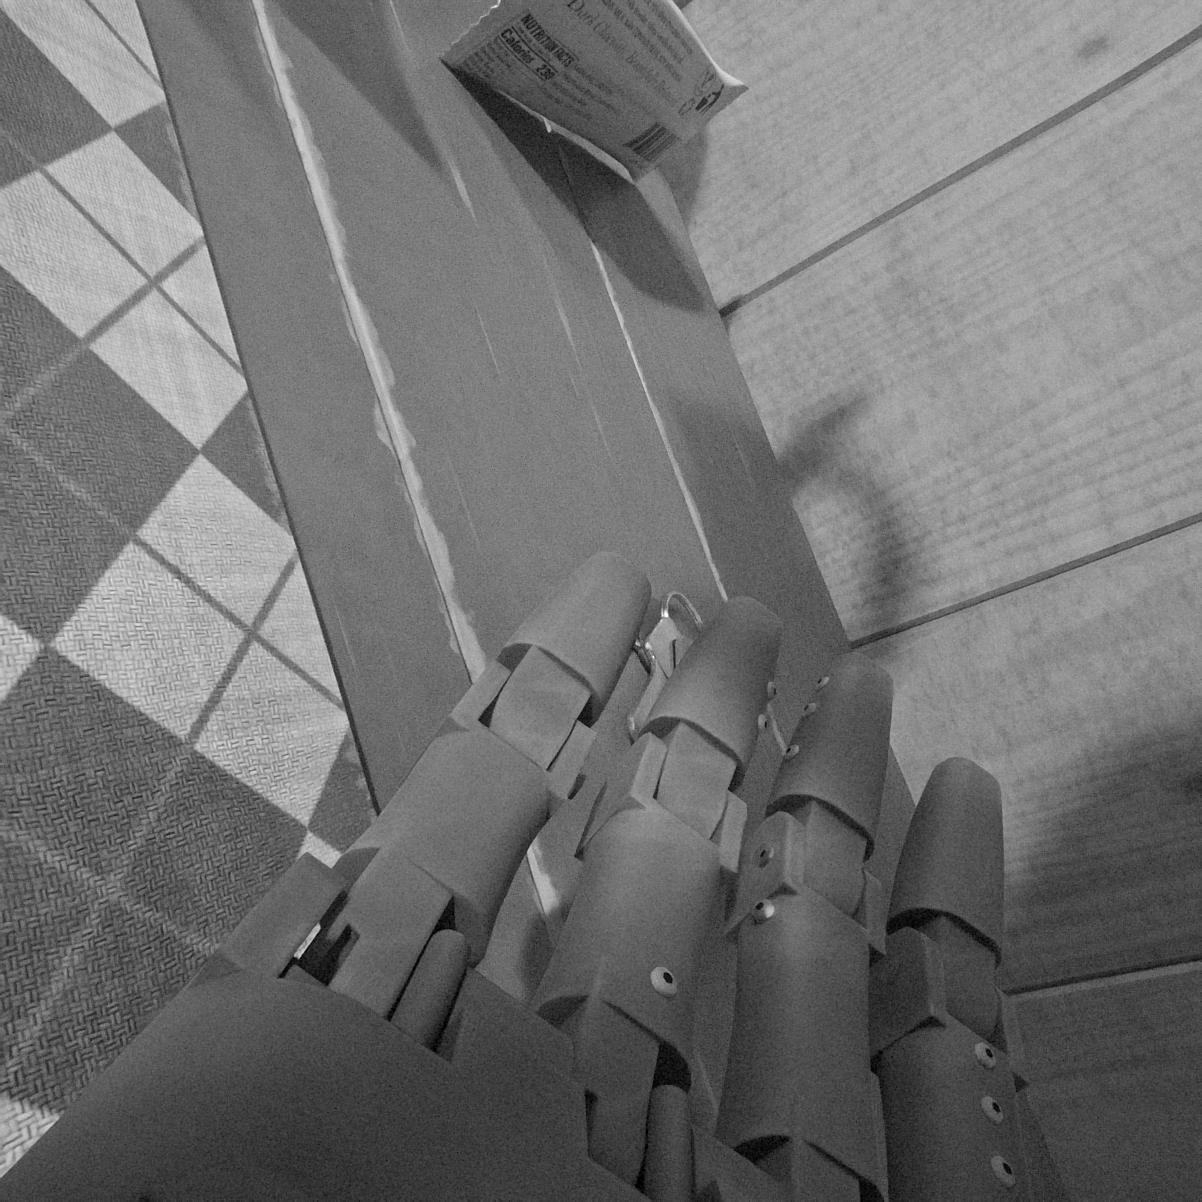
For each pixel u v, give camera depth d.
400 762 0.139
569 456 0.235
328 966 0.057
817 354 0.452
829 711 0.122
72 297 0.116
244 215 0.157
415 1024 0.053
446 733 0.084
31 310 0.110
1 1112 0.077
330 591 0.140
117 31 0.143
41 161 0.120
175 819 0.101
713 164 0.477
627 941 0.075
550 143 0.321
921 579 0.430
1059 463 0.401
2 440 0.100
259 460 0.134
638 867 0.083
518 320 0.240
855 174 0.441
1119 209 0.387
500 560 0.186
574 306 0.280
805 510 0.456
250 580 0.124
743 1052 0.081
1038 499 0.405
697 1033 0.182
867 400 0.440
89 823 0.093
